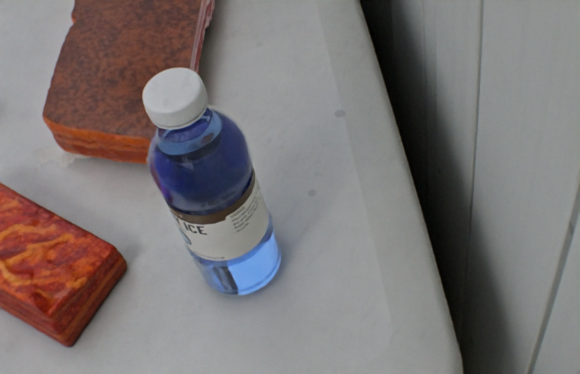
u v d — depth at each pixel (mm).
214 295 641
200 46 787
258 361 601
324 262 645
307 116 742
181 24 775
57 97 726
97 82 730
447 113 837
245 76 785
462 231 885
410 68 1041
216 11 852
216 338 617
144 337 626
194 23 774
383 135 724
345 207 675
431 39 840
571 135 444
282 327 615
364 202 675
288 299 630
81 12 803
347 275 635
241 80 782
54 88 734
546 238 540
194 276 654
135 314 640
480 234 782
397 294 621
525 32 493
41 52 857
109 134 692
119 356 619
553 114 471
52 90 733
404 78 1120
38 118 794
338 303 621
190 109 482
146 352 618
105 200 716
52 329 606
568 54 420
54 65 840
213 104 768
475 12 616
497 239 705
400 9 1018
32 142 774
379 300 618
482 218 757
